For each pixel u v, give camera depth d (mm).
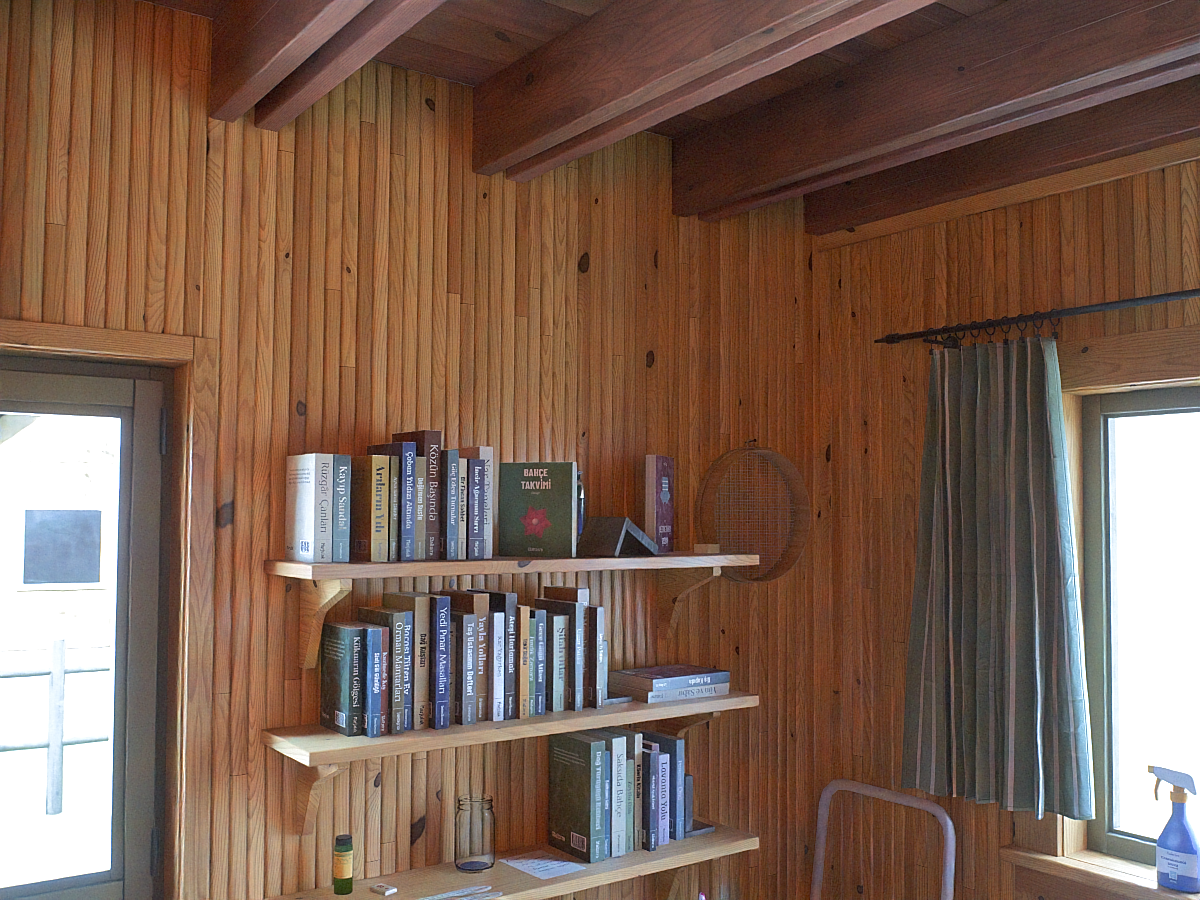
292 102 1873
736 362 2679
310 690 2021
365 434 2103
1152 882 2101
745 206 2502
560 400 2370
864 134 2111
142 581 1891
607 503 2435
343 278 2089
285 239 2022
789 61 1692
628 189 2501
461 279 2243
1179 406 2192
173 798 1902
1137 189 2188
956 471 2381
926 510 2454
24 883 1773
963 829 2466
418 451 2012
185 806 1864
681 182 2549
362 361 2104
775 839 2701
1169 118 2079
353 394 2092
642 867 2164
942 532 2387
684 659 2549
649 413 2514
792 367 2792
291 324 2029
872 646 2697
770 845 2692
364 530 1936
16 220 1759
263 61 1723
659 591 2504
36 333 1754
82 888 1817
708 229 2640
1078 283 2285
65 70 1809
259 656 1967
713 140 2463
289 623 2003
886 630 2659
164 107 1902
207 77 1949
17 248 1759
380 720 1918
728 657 2631
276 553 1992
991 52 1888
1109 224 2234
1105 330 2241
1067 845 2274
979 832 2431
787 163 2275
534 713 2097
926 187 2531
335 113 2088
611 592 2440
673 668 2416
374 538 1917
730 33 1638
